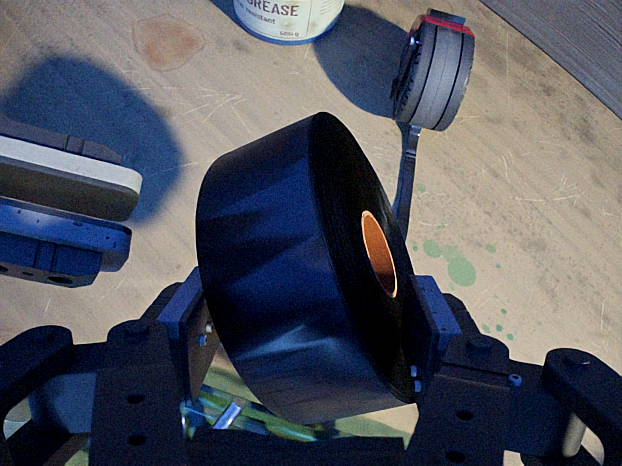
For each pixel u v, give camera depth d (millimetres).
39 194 118
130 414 61
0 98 334
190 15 378
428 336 103
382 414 284
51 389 85
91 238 108
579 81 398
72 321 283
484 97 378
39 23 363
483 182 349
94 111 337
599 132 381
